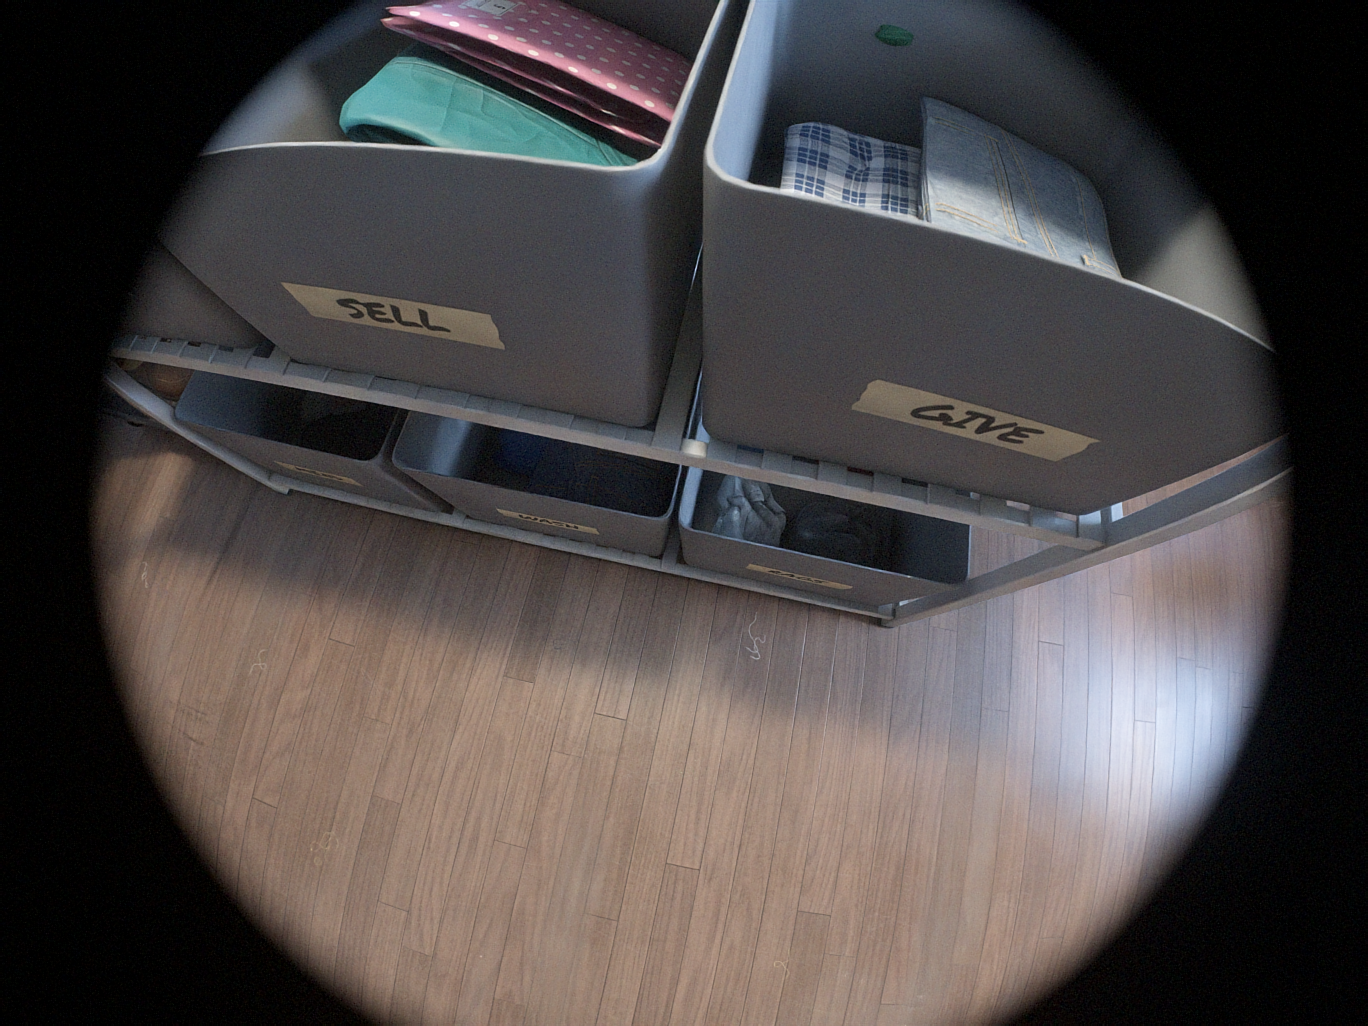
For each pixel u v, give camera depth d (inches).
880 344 10.91
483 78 14.40
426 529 38.54
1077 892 31.69
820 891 31.78
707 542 27.28
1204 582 39.56
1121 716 35.85
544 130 14.62
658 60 16.78
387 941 29.43
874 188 16.33
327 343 15.79
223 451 31.59
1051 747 35.07
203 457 39.65
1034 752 34.94
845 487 17.23
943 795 33.91
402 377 17.24
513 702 34.91
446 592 37.10
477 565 37.83
